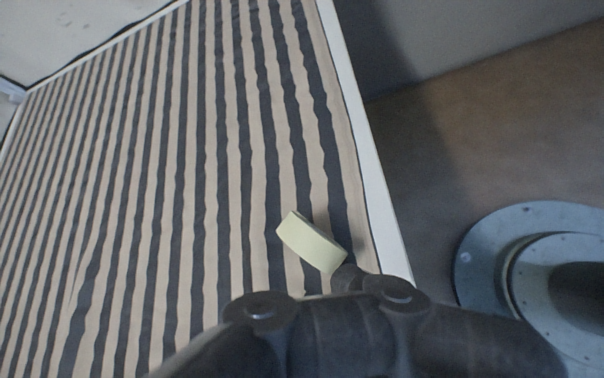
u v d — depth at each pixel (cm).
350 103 23.3
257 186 23.6
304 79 26.3
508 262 65.5
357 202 20.0
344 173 21.2
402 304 5.3
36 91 53.7
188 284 23.5
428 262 80.6
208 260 23.5
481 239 73.6
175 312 23.1
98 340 25.3
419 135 94.9
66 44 49.4
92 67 46.9
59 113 45.9
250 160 25.5
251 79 29.4
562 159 76.2
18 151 47.3
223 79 31.3
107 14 45.4
